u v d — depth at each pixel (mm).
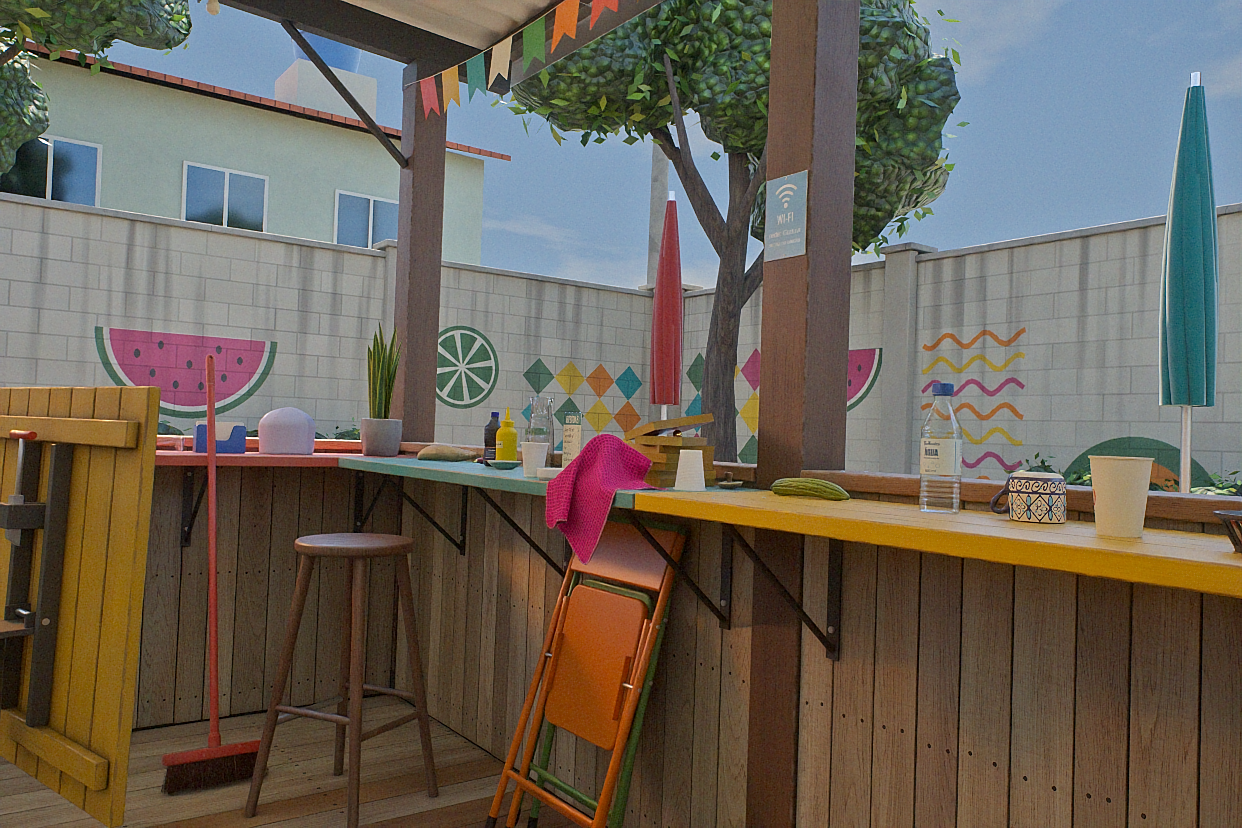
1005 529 1276
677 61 7614
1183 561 1001
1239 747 1306
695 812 2214
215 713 2727
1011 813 1573
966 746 1645
